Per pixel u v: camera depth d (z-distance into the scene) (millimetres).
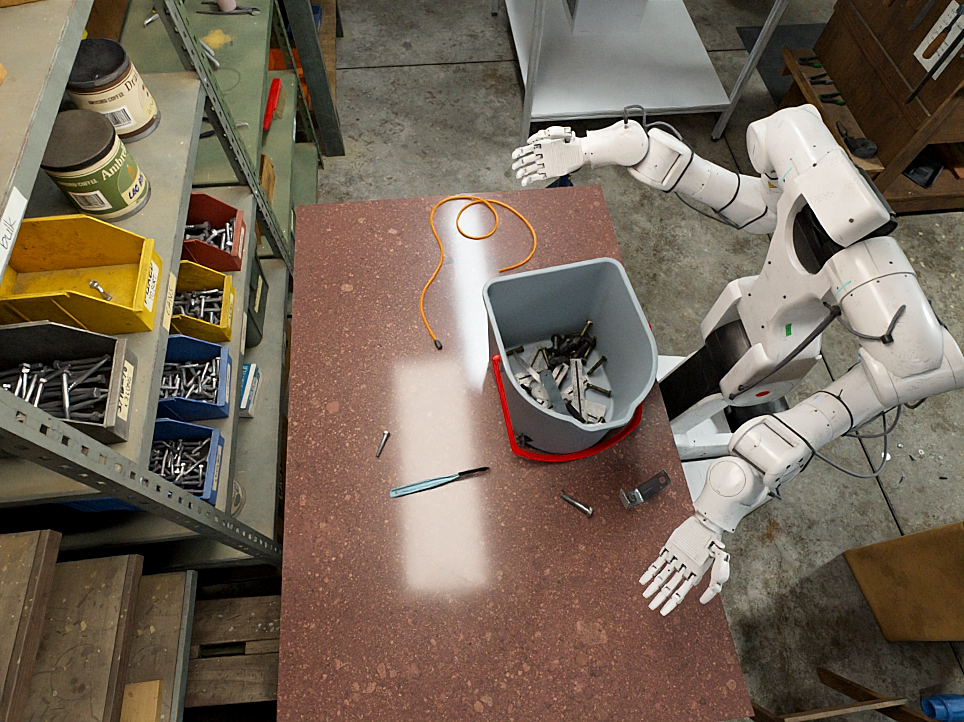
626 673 1055
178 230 1023
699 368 1352
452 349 1360
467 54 3072
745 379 1157
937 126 2090
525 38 2789
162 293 949
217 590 1797
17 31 728
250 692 1443
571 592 1117
